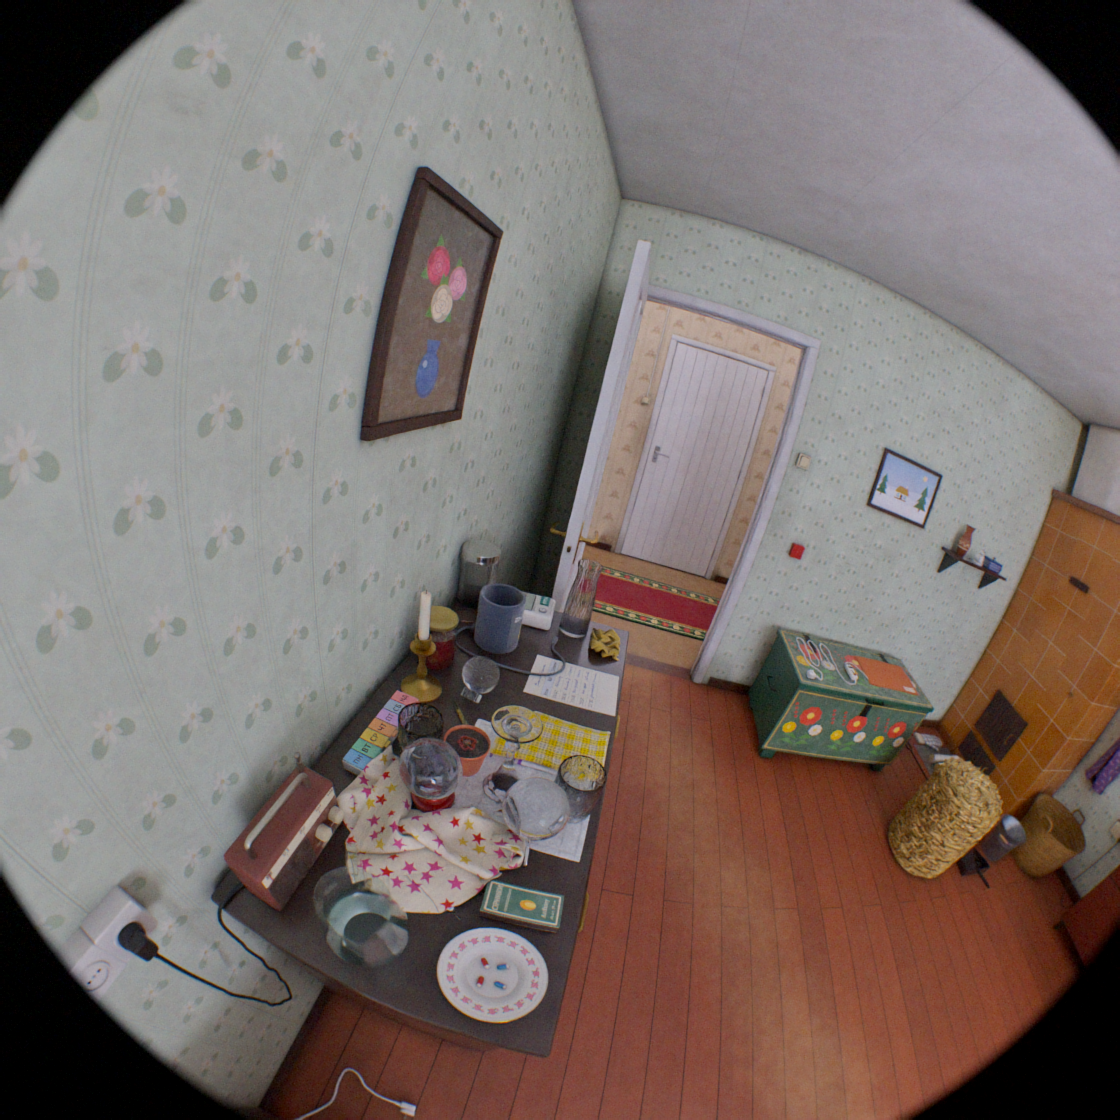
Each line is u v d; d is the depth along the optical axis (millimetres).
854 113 611
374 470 659
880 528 2105
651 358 3629
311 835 432
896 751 1905
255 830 344
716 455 3808
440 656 922
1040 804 1301
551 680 1006
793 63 525
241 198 230
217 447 330
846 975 856
